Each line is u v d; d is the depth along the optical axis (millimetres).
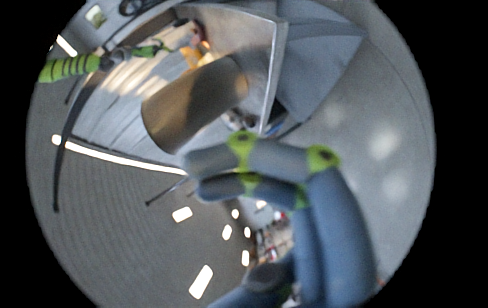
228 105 346
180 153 1854
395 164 346
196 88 284
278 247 6859
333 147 1145
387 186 450
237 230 10074
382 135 446
